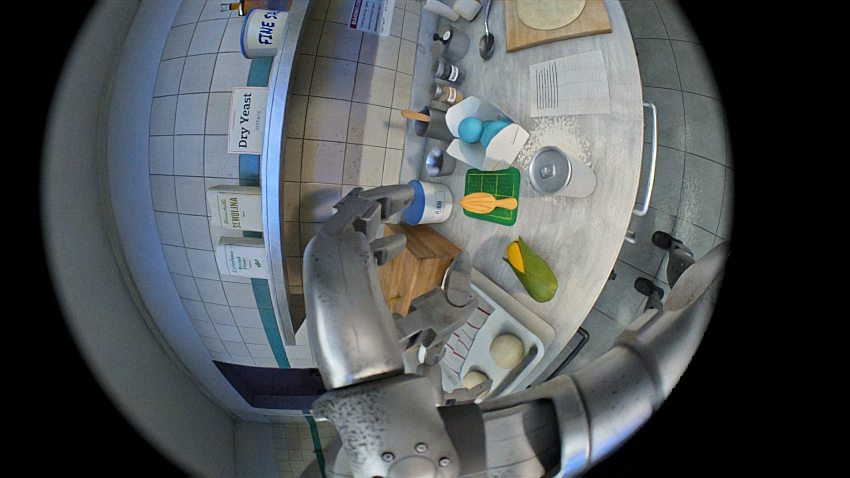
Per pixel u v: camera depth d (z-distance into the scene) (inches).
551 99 11.45
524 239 13.97
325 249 3.71
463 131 15.86
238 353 28.19
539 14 9.70
